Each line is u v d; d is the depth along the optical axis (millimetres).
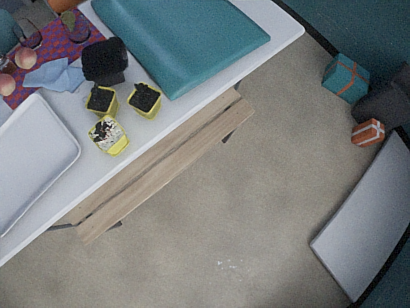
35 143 645
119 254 1252
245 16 719
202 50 673
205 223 1277
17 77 714
